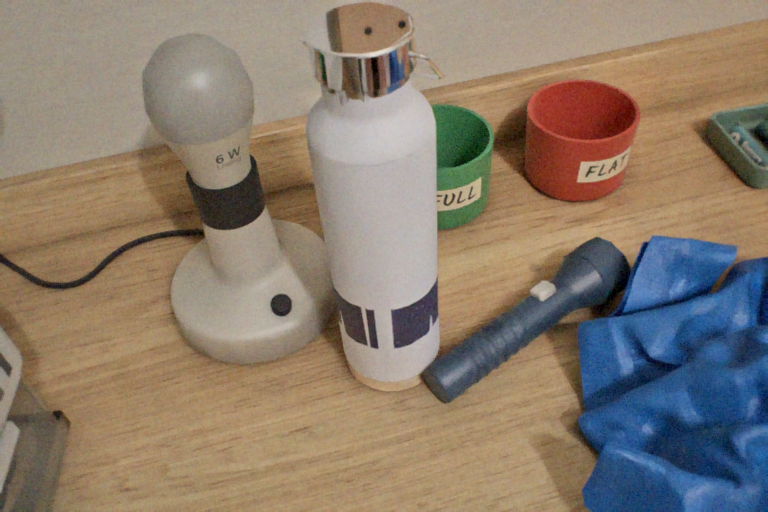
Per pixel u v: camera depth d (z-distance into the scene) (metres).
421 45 0.548
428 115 0.325
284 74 0.535
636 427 0.385
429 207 0.353
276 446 0.424
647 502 0.331
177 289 0.480
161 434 0.435
